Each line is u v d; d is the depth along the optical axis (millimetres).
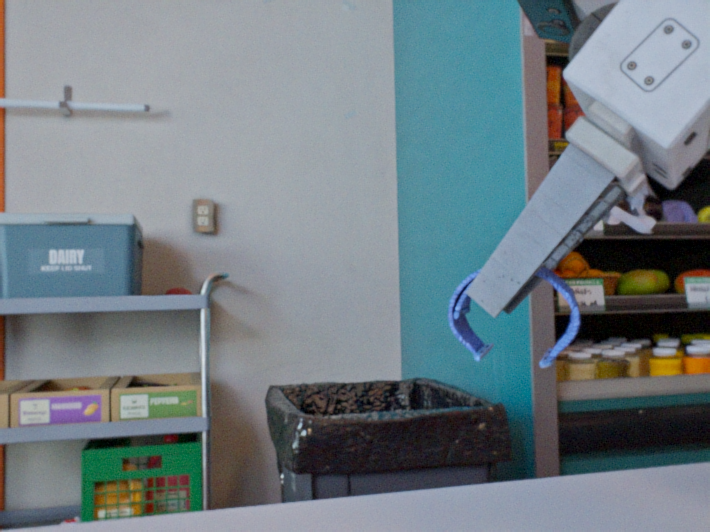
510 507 456
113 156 2455
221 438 2492
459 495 485
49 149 2409
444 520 433
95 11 2465
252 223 2553
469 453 1422
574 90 299
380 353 2638
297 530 420
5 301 1887
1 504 2314
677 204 2376
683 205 2394
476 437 1428
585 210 314
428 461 1403
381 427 1375
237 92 2563
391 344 2649
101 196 2440
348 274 2624
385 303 2651
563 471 1630
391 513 448
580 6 335
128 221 2020
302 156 2606
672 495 475
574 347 2035
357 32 2677
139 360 2442
